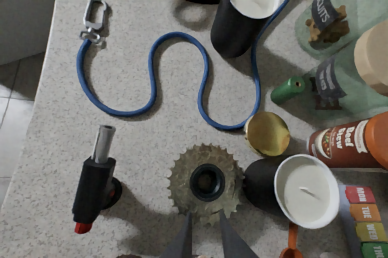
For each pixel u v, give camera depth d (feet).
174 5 1.242
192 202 0.897
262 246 1.016
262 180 0.814
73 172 0.931
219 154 0.955
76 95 1.011
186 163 0.915
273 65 1.285
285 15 1.393
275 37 1.338
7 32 3.304
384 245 1.051
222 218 0.598
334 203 0.768
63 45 1.056
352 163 0.961
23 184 0.890
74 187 0.919
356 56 0.913
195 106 1.119
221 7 0.958
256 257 0.450
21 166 0.904
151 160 1.006
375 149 0.833
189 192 0.888
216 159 0.947
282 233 1.051
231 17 0.926
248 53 1.269
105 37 1.109
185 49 1.189
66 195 0.907
